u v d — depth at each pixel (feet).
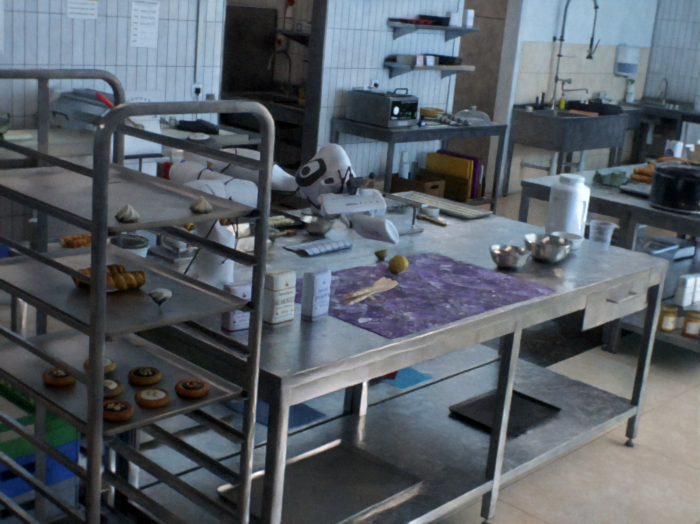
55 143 17.215
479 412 13.001
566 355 17.443
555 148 30.140
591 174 19.948
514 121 31.018
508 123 31.019
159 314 7.302
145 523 9.867
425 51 27.240
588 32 33.343
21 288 7.602
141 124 17.806
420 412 12.862
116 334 6.776
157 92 18.012
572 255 13.098
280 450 8.342
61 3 18.893
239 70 28.535
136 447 9.947
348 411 12.691
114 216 7.006
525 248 12.641
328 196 9.680
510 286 11.336
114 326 6.970
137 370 7.973
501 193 31.678
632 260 13.126
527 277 11.816
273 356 8.543
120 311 7.290
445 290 10.943
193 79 21.624
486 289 11.128
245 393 7.853
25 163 18.669
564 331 18.751
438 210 14.706
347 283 10.868
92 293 6.533
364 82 25.713
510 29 30.441
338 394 13.197
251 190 9.554
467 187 26.714
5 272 7.959
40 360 8.169
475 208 15.337
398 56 25.820
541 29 31.209
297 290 10.450
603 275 12.228
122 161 8.745
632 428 13.855
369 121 24.374
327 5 24.065
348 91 24.734
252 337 7.714
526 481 12.643
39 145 8.186
